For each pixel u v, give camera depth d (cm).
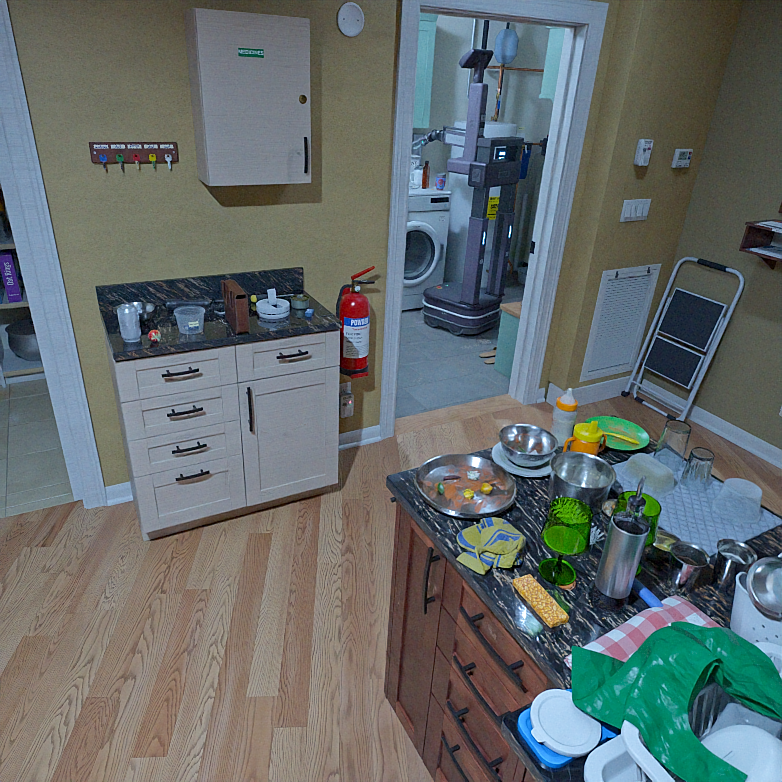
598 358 376.2
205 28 202.4
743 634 109.7
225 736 184.1
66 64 203.8
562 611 112.9
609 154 313.0
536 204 611.6
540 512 140.9
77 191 220.8
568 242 343.2
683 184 345.2
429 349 453.6
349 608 230.3
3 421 336.2
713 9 302.1
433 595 144.3
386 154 270.1
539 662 106.4
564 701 96.1
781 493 310.6
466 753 143.7
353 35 241.8
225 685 199.2
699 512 143.0
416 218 488.7
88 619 220.1
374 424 333.5
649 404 385.1
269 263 266.3
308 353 241.4
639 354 386.4
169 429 230.4
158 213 236.6
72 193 220.3
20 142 205.8
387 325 306.8
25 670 200.7
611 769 87.2
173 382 223.6
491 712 123.4
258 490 262.0
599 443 157.0
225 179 225.6
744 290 334.5
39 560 244.7
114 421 263.9
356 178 268.4
